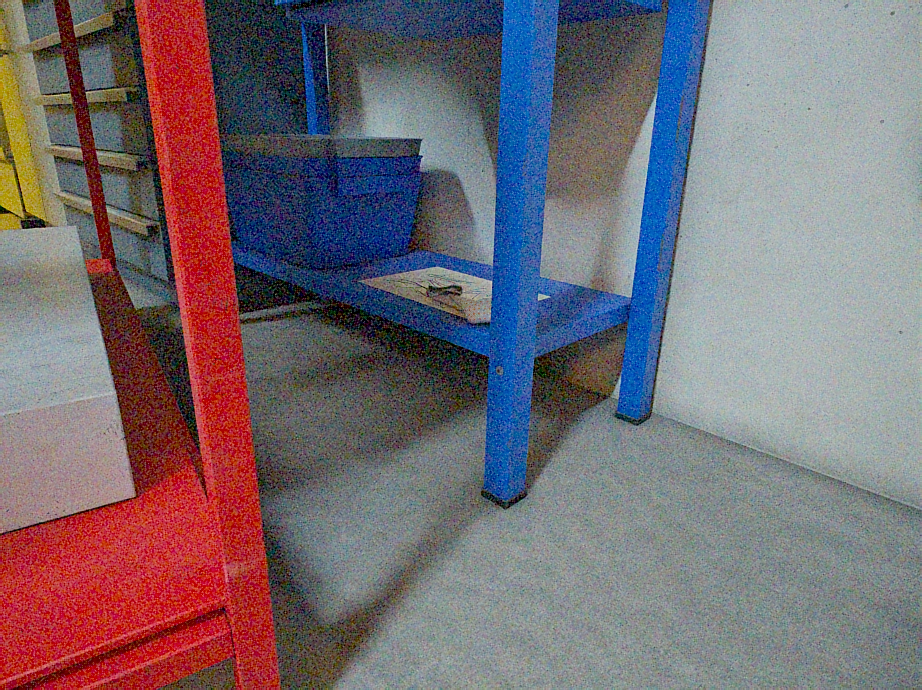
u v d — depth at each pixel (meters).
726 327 0.887
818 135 0.747
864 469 0.797
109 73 1.338
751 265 0.841
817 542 0.696
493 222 1.172
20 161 2.376
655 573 0.642
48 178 2.092
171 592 0.404
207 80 0.291
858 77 0.705
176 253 0.313
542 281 1.045
